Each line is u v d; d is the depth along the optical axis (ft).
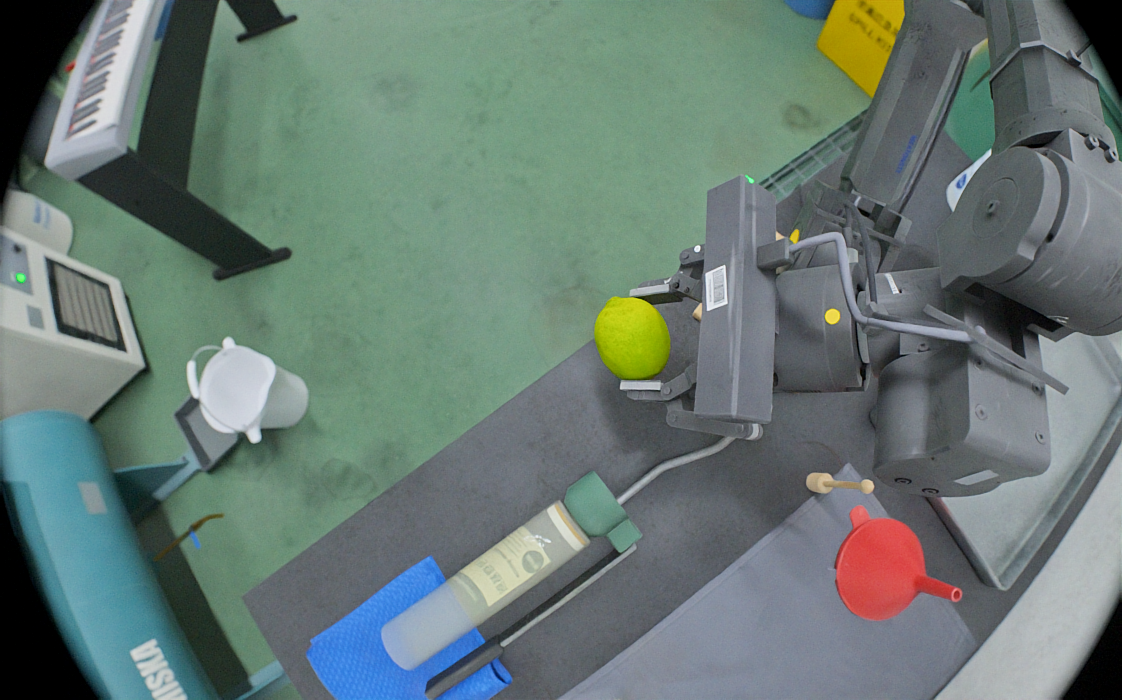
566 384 1.658
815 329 0.753
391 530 1.543
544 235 4.835
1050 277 0.428
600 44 5.464
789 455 1.590
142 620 2.640
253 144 5.218
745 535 1.529
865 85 5.231
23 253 3.203
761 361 0.700
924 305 0.657
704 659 1.429
